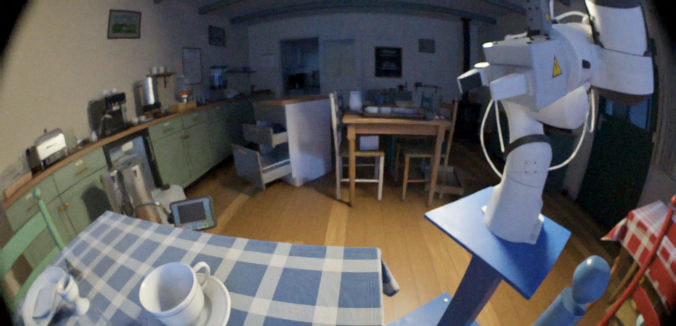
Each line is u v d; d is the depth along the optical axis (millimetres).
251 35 4081
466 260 1202
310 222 1678
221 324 198
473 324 779
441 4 2788
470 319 559
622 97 87
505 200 414
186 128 2036
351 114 1725
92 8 643
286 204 1928
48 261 175
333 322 229
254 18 3277
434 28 3732
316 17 3869
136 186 925
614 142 960
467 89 188
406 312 930
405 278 1138
